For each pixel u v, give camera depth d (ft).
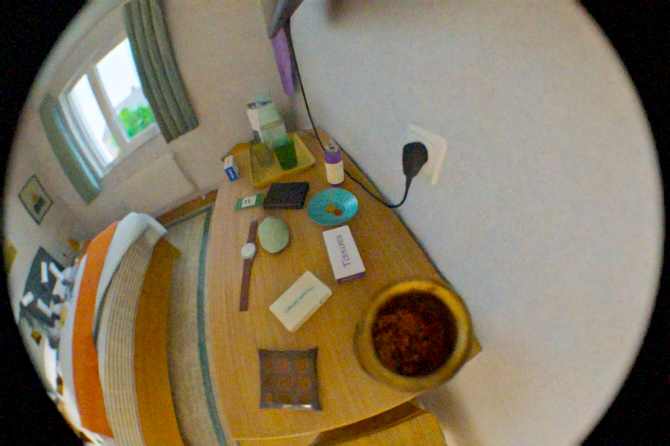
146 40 1.761
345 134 1.903
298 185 1.614
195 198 6.442
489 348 0.697
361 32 0.832
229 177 1.888
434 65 0.553
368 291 1.027
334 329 0.911
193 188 5.920
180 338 3.062
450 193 0.810
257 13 2.921
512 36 0.202
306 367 0.791
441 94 0.608
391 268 1.098
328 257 1.200
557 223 0.320
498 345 0.629
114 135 3.372
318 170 1.828
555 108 0.213
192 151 5.202
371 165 1.589
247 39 3.442
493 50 0.294
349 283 1.072
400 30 0.581
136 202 4.993
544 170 0.328
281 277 1.142
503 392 0.533
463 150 0.638
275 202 1.511
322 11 1.052
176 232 5.326
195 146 5.138
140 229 3.019
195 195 6.355
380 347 0.814
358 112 1.414
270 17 0.803
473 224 0.718
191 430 1.647
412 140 0.893
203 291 3.854
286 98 5.254
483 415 0.664
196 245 4.832
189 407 2.021
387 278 1.061
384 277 1.068
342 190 1.487
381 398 0.651
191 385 2.375
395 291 0.621
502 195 0.524
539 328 0.392
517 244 0.500
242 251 1.269
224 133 5.297
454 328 0.536
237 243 1.356
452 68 0.485
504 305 0.595
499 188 0.529
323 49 1.453
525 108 0.310
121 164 3.986
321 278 1.112
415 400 2.135
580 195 0.221
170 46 2.338
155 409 1.367
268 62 4.201
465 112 0.543
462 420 0.938
